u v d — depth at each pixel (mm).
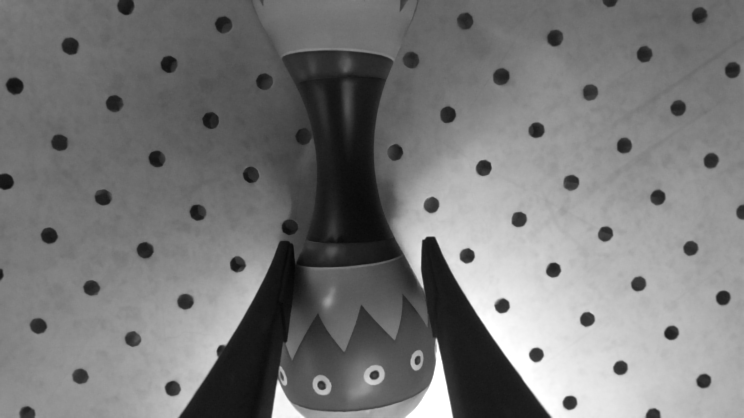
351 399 173
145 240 220
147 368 226
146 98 215
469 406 125
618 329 234
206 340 226
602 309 233
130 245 220
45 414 226
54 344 223
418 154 222
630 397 238
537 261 229
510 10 218
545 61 221
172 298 223
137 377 226
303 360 176
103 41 212
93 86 213
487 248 228
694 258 232
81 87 213
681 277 233
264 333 148
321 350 173
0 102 212
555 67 221
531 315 232
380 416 178
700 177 229
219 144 218
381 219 189
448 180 224
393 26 174
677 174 228
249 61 215
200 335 225
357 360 171
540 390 235
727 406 240
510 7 218
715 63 224
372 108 184
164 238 221
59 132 214
